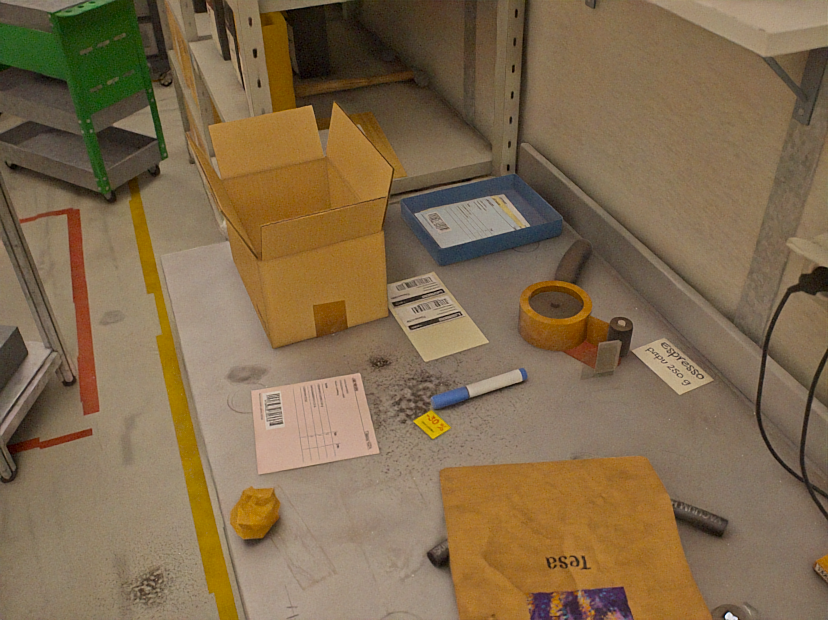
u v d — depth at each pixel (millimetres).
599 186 1305
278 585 829
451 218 1385
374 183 1100
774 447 963
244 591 824
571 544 853
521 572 826
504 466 945
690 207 1094
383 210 1042
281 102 1700
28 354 2204
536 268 1274
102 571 1817
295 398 1049
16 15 2753
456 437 989
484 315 1181
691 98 1036
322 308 1122
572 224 1360
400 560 850
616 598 805
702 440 975
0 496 1996
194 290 1247
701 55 997
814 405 921
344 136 1191
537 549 847
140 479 2033
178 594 1767
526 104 1475
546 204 1368
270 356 1118
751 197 976
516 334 1145
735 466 941
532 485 903
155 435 2155
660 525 862
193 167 3388
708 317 1067
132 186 3267
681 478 929
